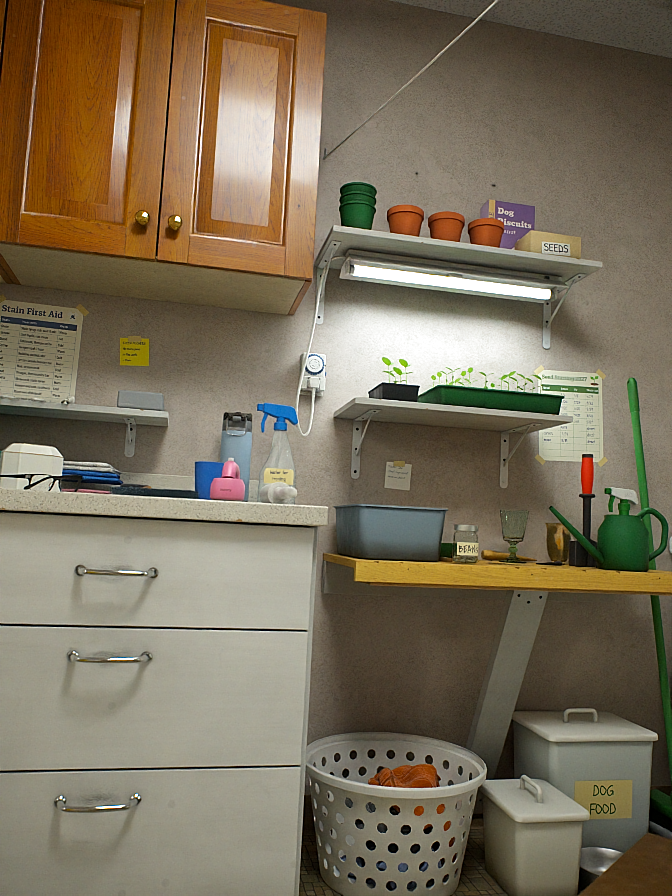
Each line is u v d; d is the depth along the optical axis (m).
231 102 1.806
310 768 1.712
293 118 1.836
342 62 2.224
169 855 1.331
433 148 2.262
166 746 1.347
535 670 2.175
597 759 1.915
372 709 2.061
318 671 2.039
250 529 1.416
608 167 2.389
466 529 1.764
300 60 1.853
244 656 1.392
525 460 2.231
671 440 2.345
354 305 2.160
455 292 2.233
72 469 1.747
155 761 1.341
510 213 2.195
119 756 1.329
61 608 1.331
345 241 1.948
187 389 2.034
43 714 1.309
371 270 2.024
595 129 2.392
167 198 1.749
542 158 2.340
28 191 1.690
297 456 2.082
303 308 2.126
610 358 2.326
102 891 1.302
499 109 2.323
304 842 1.938
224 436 1.930
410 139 2.248
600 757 1.917
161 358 2.027
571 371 2.292
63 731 1.313
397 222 1.963
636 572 1.832
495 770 2.024
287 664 1.408
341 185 2.187
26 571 1.324
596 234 2.356
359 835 1.629
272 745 1.388
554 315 2.243
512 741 2.140
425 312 2.206
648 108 2.443
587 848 1.860
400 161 2.234
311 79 1.855
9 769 1.289
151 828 1.329
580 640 2.215
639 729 1.991
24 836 1.284
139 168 1.741
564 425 2.269
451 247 1.953
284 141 1.832
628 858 0.886
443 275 2.094
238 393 2.063
